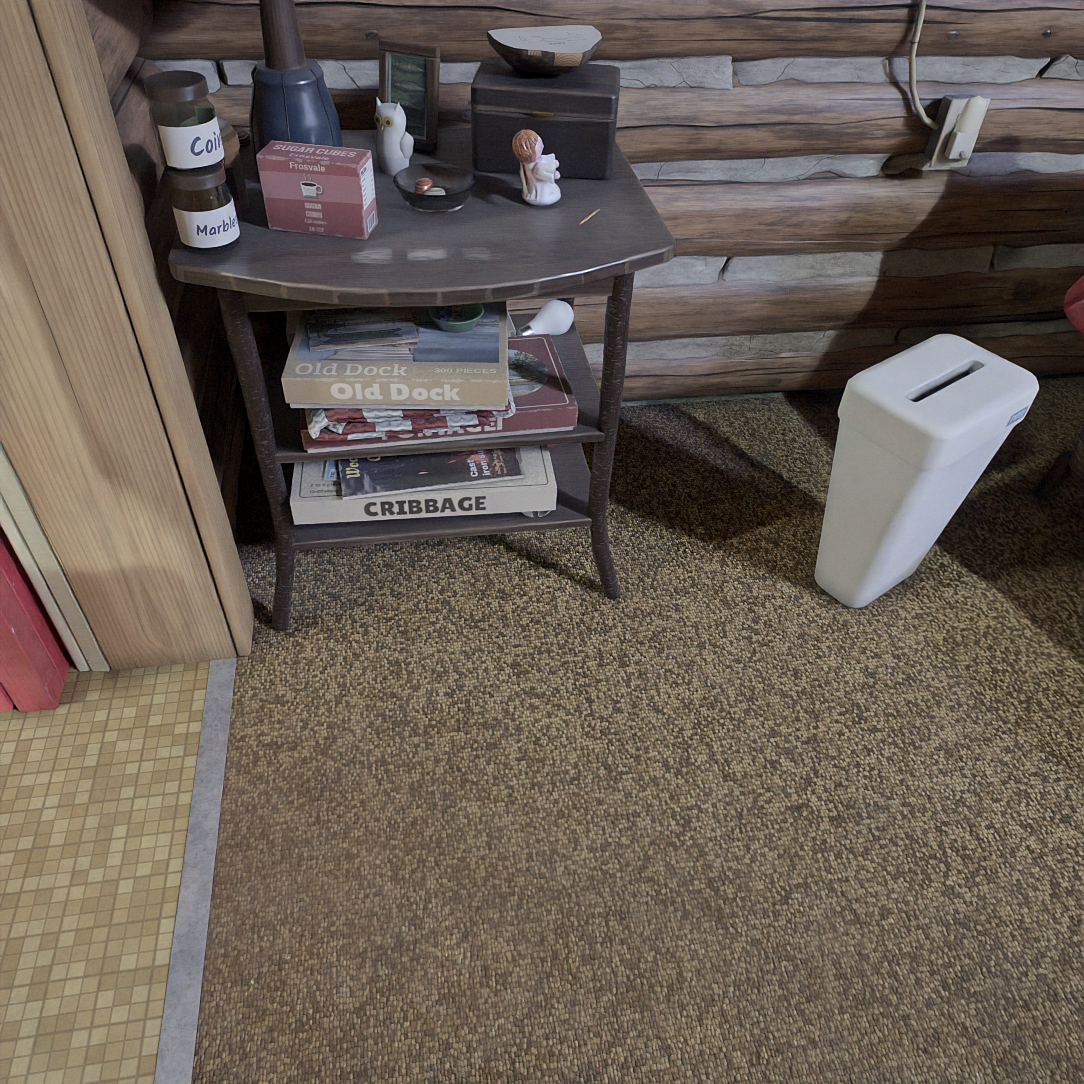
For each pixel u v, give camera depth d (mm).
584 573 1583
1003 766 1325
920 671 1451
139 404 1071
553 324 1490
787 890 1173
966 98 1523
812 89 1533
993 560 1649
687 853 1206
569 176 1244
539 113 1183
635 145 1542
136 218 990
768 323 1841
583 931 1124
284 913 1126
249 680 1386
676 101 1503
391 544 1618
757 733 1351
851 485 1394
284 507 1327
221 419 1521
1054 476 1740
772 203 1655
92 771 1260
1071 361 2052
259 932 1107
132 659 1379
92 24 1022
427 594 1532
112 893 1136
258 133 1146
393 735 1323
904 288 1835
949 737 1359
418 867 1177
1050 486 1758
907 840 1232
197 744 1299
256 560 1575
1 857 1164
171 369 1085
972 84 1576
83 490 1145
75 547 1207
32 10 786
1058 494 1798
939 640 1501
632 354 1863
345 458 1284
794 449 1873
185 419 1133
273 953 1090
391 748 1307
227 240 1036
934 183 1694
